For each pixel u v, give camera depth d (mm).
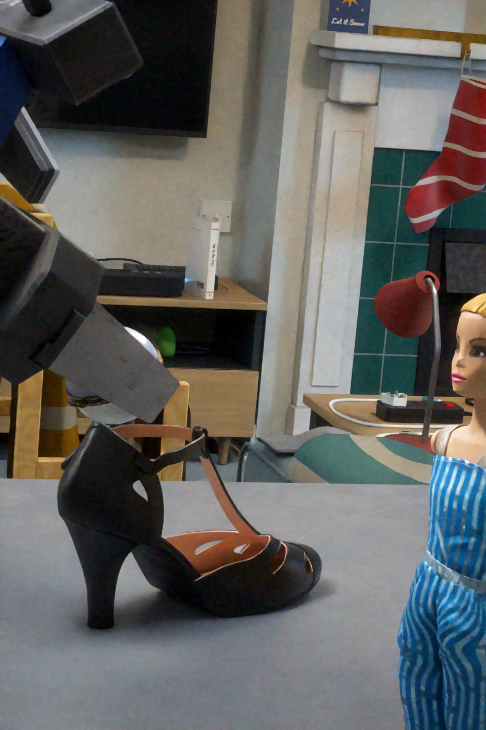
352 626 1247
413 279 3463
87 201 5088
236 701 1097
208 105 4991
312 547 1420
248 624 1233
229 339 5101
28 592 1259
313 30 4832
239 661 1163
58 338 671
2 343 671
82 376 716
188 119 4984
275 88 4956
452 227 5052
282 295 4975
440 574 778
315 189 4896
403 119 4927
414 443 3462
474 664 768
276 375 5018
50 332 673
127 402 726
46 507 1466
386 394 3752
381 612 1281
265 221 5009
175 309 5218
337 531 1469
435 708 794
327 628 1239
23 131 832
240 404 4885
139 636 1193
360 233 4950
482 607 771
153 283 4766
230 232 5214
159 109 4958
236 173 5184
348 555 1408
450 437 780
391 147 4934
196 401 4850
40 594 1257
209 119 5131
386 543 1448
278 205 4921
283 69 4892
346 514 1521
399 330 3513
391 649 1209
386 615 1276
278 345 5001
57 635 1181
